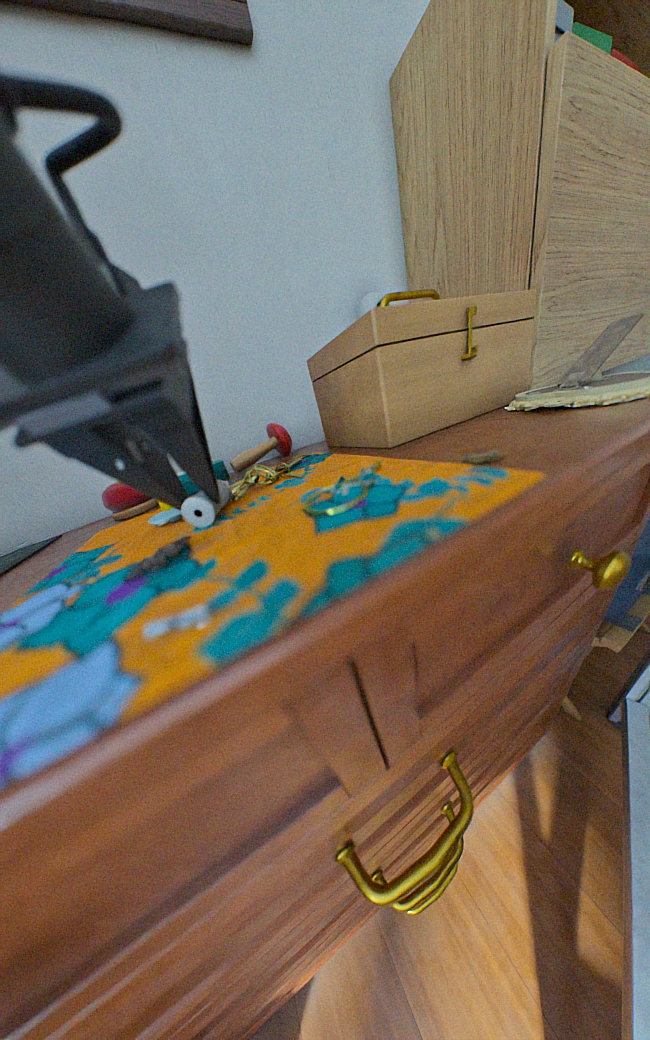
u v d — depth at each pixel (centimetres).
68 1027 11.2
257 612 8.7
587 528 21.4
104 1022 13.7
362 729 13.4
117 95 25.4
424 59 30.8
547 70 23.6
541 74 24.0
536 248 30.5
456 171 33.6
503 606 18.3
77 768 5.6
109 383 10.2
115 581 14.3
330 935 31.2
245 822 12.9
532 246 31.0
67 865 7.7
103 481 37.4
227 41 27.3
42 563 23.5
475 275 37.4
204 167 30.4
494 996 36.0
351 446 34.2
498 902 43.4
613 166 30.1
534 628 21.6
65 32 22.5
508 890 44.2
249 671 6.9
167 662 7.6
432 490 14.1
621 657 72.7
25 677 8.7
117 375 9.7
